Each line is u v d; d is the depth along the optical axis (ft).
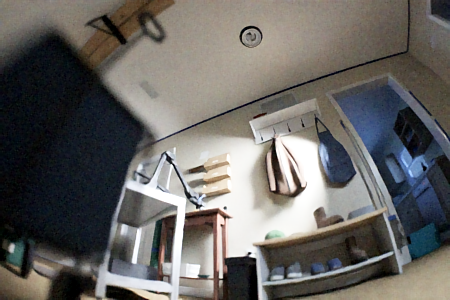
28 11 0.206
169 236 6.279
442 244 1.897
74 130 0.886
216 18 5.735
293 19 5.625
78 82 0.966
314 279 3.445
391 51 5.849
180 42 6.416
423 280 0.933
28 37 0.589
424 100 4.159
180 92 8.245
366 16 4.950
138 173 6.296
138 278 2.799
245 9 5.462
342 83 6.745
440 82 3.915
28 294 0.761
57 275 0.709
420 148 6.135
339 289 2.788
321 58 6.769
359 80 6.355
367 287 2.027
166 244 5.839
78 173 0.845
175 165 5.633
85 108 0.993
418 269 1.448
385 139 10.785
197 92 8.274
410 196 6.504
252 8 5.422
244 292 3.197
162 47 6.522
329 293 2.686
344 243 3.621
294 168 5.321
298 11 5.359
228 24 5.918
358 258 2.546
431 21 3.110
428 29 3.512
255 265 3.995
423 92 4.307
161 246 5.119
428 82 4.309
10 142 0.495
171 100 8.577
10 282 0.715
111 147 1.132
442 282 0.564
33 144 0.526
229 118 8.877
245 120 8.238
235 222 5.514
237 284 3.375
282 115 6.831
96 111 1.077
